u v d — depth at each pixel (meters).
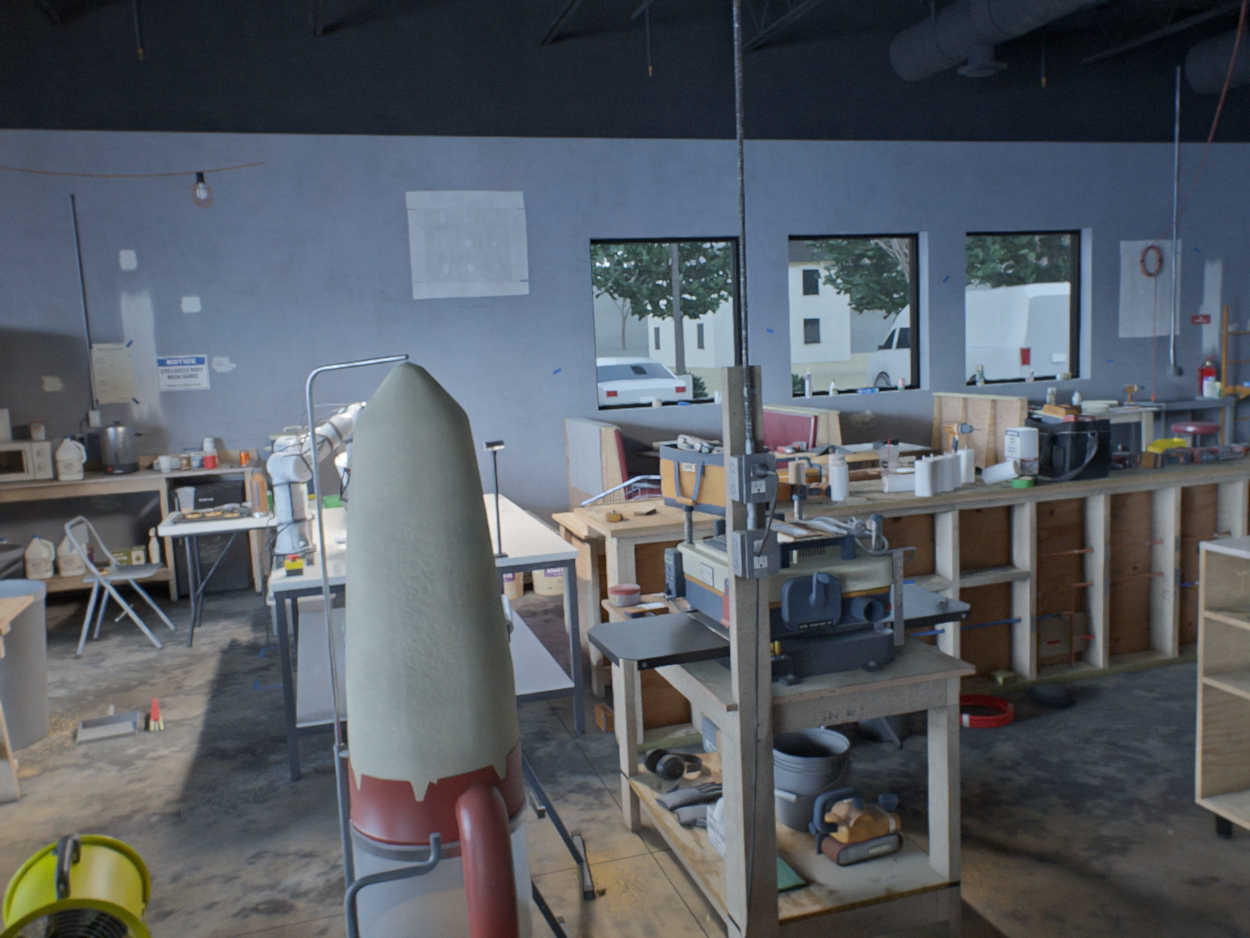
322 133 7.875
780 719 2.603
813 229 9.141
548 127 8.368
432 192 8.155
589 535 4.834
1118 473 4.955
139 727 4.860
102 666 5.868
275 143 7.786
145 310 7.648
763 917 2.605
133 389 7.679
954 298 9.630
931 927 2.910
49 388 7.519
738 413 2.441
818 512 4.365
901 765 4.037
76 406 7.582
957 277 9.616
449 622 1.976
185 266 7.695
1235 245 10.509
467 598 1.998
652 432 8.902
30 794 4.164
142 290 7.628
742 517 2.472
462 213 8.240
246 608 7.055
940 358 9.654
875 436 9.541
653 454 8.394
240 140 7.714
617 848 3.483
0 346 7.401
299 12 7.741
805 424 8.082
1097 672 4.921
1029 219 9.775
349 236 8.009
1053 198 9.827
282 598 4.069
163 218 7.619
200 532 6.125
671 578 3.042
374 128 7.980
